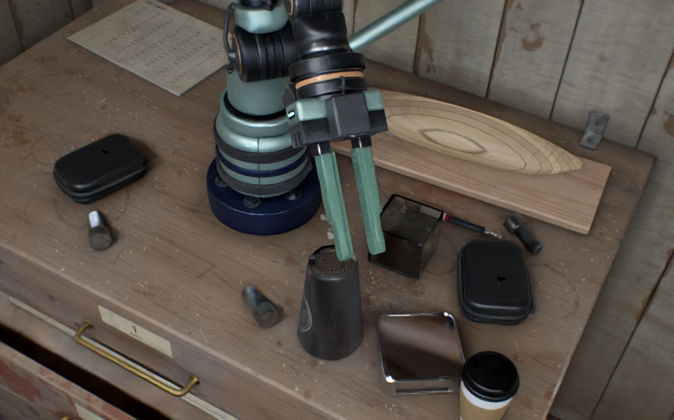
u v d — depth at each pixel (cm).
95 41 152.7
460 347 100.3
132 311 107.4
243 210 115.0
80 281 110.5
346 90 69.2
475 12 135.0
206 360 108.5
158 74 145.6
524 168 126.7
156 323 106.1
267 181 113.0
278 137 109.1
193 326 105.6
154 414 128.9
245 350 103.1
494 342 105.3
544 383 100.9
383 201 124.0
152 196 123.2
